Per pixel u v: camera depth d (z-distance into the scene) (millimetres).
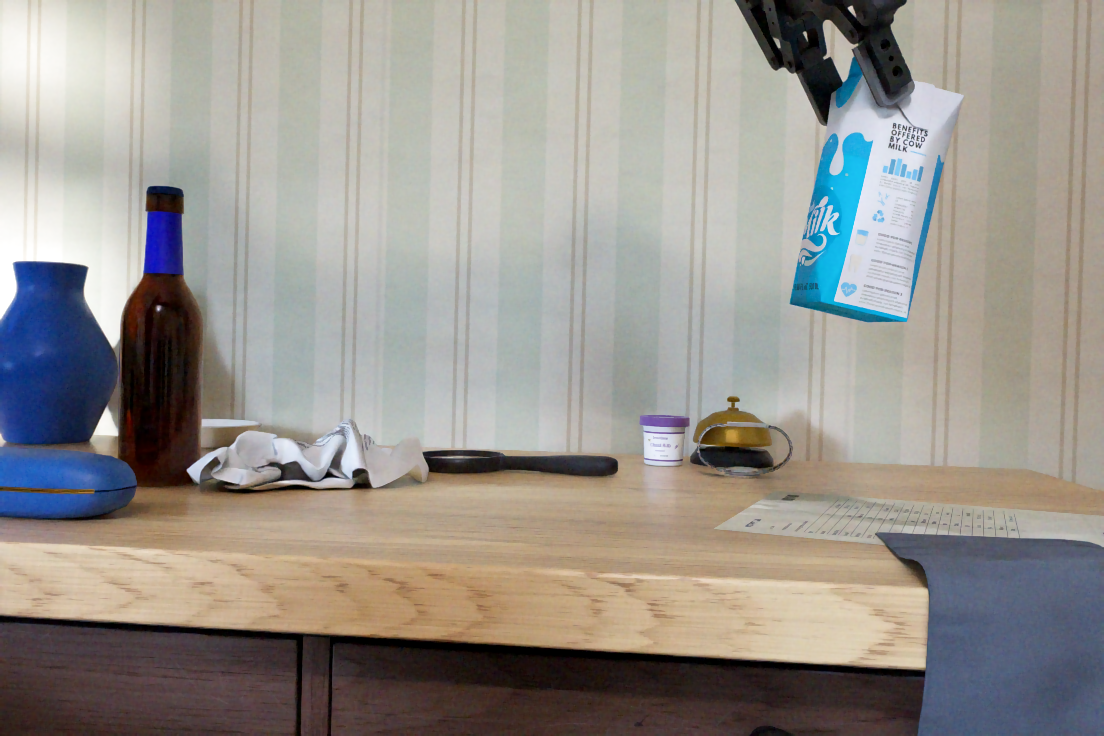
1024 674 460
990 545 575
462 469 874
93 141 1185
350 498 714
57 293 1044
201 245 1172
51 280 1041
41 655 566
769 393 1099
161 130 1176
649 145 1111
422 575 501
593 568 498
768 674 519
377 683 543
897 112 564
